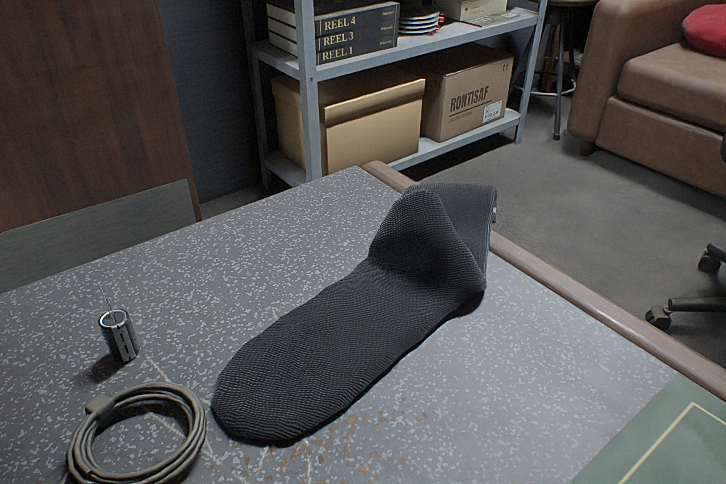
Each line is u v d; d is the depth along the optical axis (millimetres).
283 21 1580
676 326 1414
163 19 1528
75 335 377
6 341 373
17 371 352
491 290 414
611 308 397
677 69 1757
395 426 319
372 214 497
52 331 380
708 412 303
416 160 1915
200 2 1567
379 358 348
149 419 323
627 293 1515
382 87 1719
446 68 1893
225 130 1808
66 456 304
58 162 1298
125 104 1318
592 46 1890
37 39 1153
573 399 334
